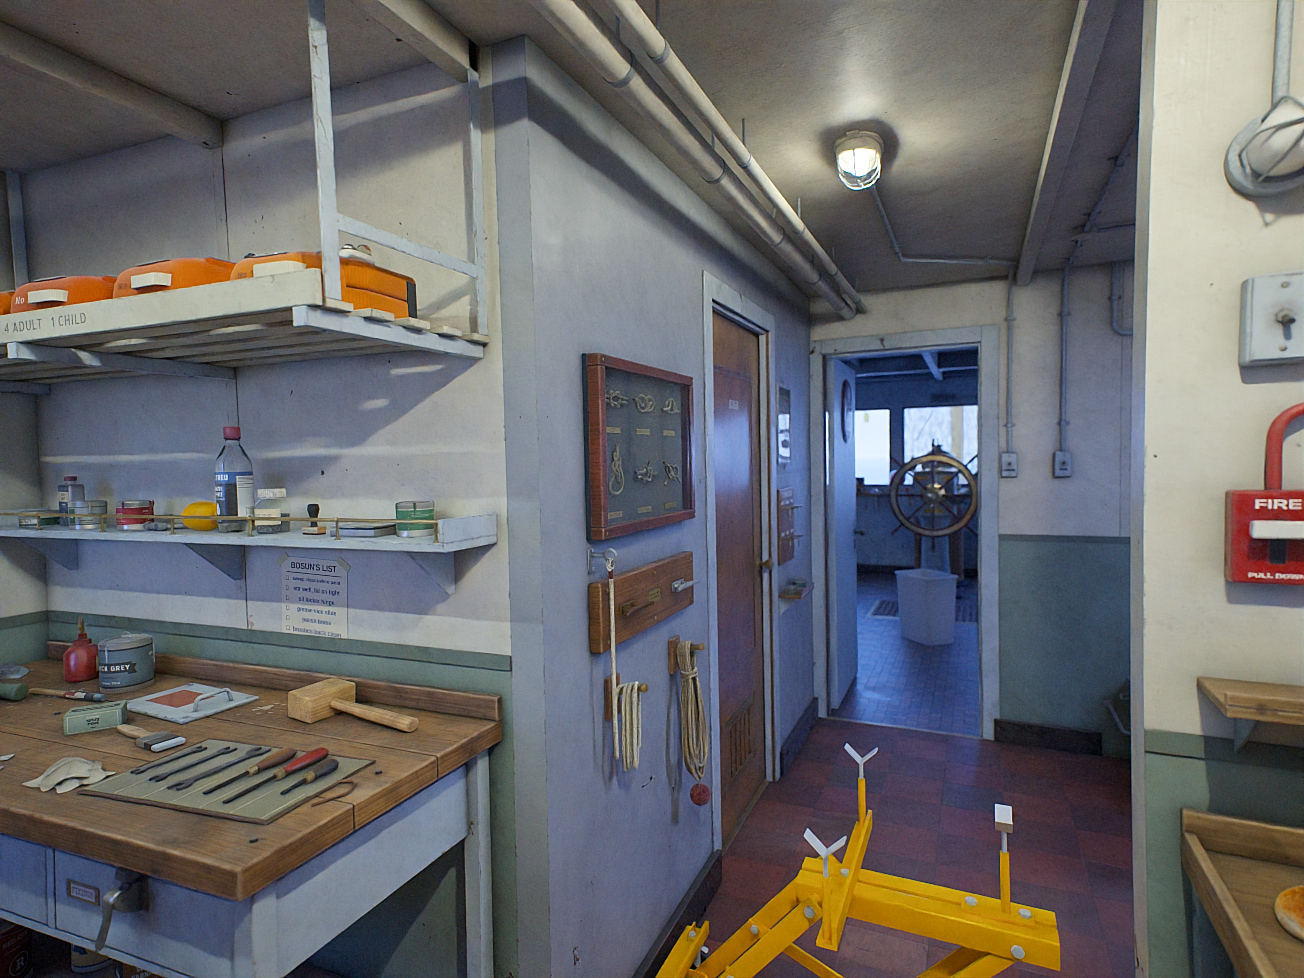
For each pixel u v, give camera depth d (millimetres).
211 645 1920
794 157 2067
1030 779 3220
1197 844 1028
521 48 1455
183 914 1132
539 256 1494
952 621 5464
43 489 2177
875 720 3933
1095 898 2382
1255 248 1010
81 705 1737
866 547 8707
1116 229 2768
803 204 2453
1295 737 1020
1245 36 1006
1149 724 1085
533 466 1494
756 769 3104
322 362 1715
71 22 1417
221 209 1817
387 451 1649
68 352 1510
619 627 1749
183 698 1732
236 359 1743
